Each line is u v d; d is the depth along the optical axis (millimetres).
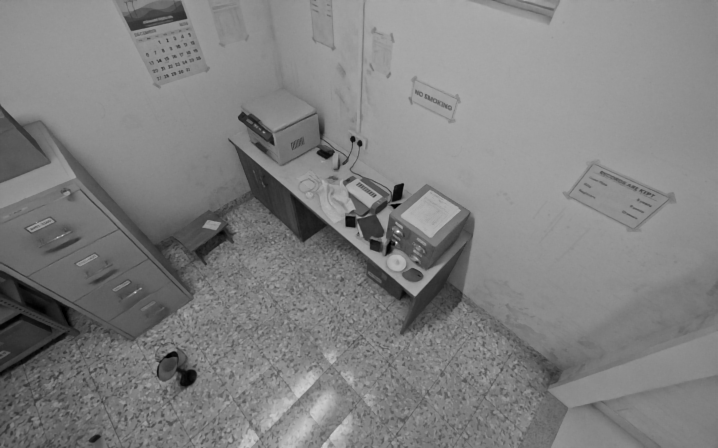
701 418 1539
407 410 1991
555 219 1500
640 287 1388
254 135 2355
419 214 1731
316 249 2751
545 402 2052
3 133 1254
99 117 1823
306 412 1961
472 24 1274
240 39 2154
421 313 2411
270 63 2425
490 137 1503
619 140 1136
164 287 2122
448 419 1968
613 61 1025
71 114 1722
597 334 1710
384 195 2116
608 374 1619
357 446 1860
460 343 2276
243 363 2129
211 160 2536
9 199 1276
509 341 2300
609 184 1242
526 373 2163
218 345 2197
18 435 1827
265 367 2118
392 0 1468
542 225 1571
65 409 1918
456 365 2177
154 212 2430
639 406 1784
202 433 1870
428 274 1776
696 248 1153
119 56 1730
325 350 2206
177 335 2229
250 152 2403
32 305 2103
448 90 1523
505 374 2153
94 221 1537
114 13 1615
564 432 1949
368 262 2408
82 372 2053
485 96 1406
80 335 2202
